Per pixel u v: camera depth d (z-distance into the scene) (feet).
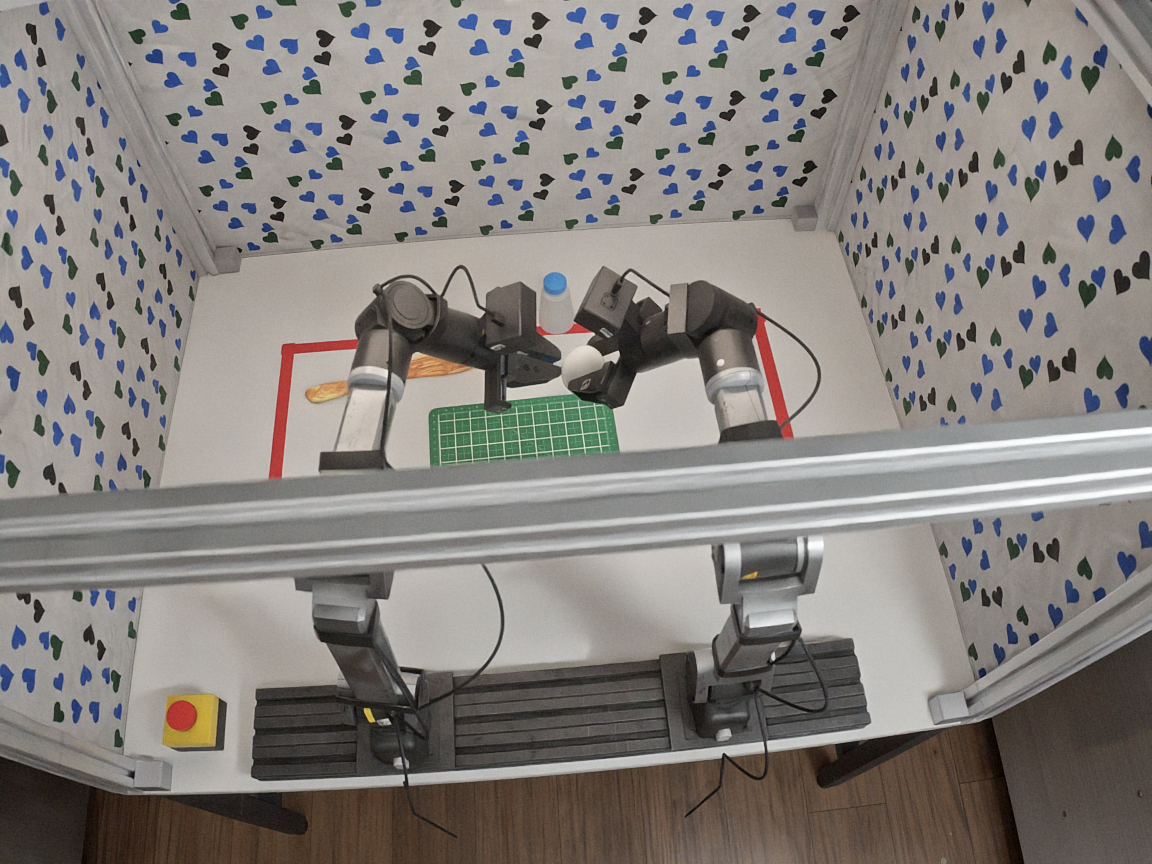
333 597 2.541
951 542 3.951
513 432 4.434
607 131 4.546
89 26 3.471
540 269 5.024
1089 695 4.550
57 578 1.368
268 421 4.481
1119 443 1.450
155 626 3.886
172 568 1.382
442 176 4.714
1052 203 2.889
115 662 3.622
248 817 4.619
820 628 3.902
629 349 3.105
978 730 5.997
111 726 3.507
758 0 3.898
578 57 4.115
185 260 4.804
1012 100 3.056
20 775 4.561
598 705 3.597
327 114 4.254
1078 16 2.559
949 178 3.653
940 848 5.570
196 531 1.329
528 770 3.577
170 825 5.631
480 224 5.075
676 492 1.369
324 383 4.607
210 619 3.911
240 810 4.495
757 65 4.235
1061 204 2.834
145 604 3.942
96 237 3.728
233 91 4.051
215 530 1.331
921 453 1.413
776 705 3.595
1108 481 1.404
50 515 1.341
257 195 4.675
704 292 2.797
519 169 4.727
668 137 4.617
